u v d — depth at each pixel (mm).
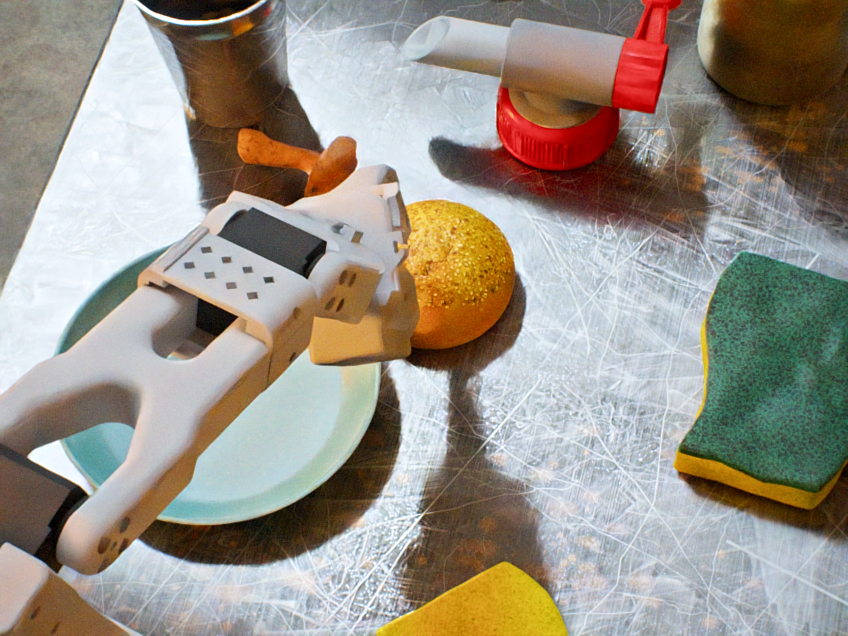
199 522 789
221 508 810
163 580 806
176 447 563
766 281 832
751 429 798
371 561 806
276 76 893
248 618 796
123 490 547
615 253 873
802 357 813
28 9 2021
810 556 798
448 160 902
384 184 736
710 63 906
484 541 808
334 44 937
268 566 807
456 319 833
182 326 618
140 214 895
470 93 920
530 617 761
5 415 562
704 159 896
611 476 820
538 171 897
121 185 903
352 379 837
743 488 808
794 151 896
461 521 813
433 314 831
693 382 840
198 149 911
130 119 921
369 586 800
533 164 894
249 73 871
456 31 859
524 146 886
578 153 885
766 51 868
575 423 833
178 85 893
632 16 938
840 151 895
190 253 616
